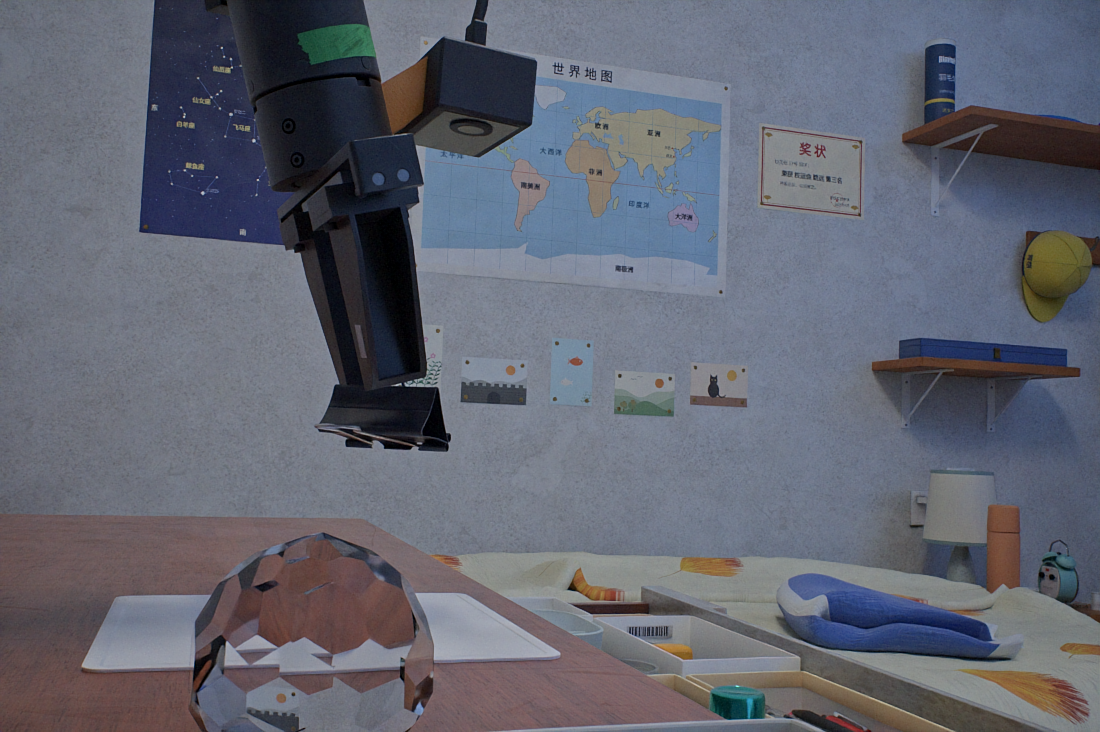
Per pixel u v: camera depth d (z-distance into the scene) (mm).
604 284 2461
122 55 2164
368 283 461
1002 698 1315
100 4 2157
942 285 2754
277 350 2226
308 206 453
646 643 818
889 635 1527
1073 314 2881
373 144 405
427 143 518
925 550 2691
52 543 726
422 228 2335
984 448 2765
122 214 2147
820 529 2601
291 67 444
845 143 2686
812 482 2602
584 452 2423
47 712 301
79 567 609
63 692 324
